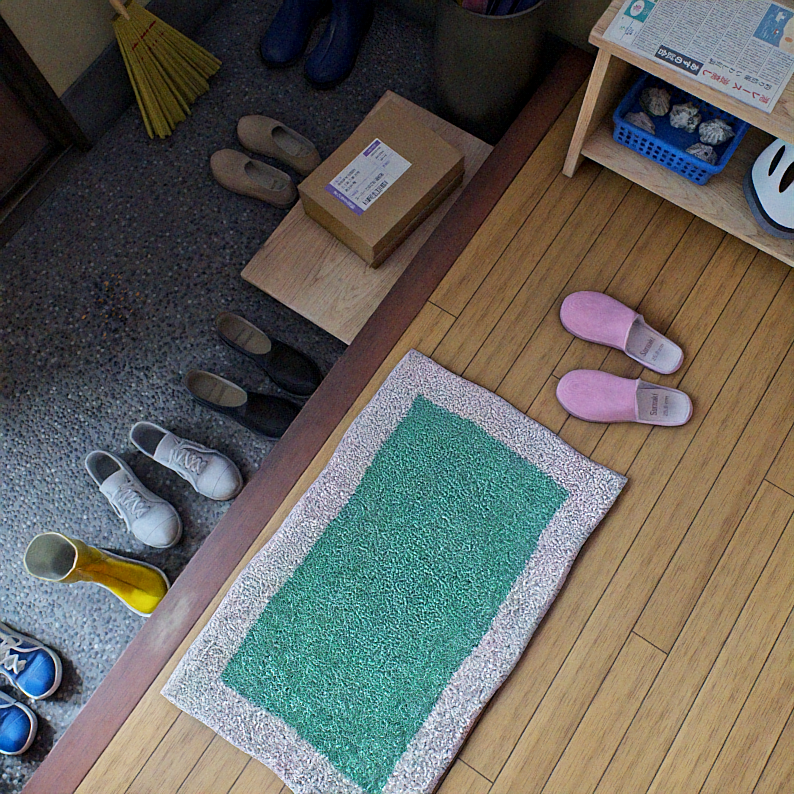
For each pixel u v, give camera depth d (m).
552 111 1.716
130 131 1.940
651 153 1.536
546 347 1.547
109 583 1.535
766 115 1.210
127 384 1.736
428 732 1.330
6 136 1.781
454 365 1.540
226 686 1.361
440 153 1.662
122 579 1.550
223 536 1.448
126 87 1.916
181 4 1.923
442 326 1.566
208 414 1.710
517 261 1.607
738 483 1.455
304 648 1.373
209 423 1.703
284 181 1.853
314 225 1.745
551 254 1.610
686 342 1.543
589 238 1.619
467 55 1.609
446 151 1.663
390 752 1.319
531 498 1.447
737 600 1.391
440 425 1.498
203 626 1.400
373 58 1.990
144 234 1.850
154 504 1.600
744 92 1.221
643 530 1.433
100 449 1.691
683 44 1.251
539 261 1.605
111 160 1.916
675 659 1.364
